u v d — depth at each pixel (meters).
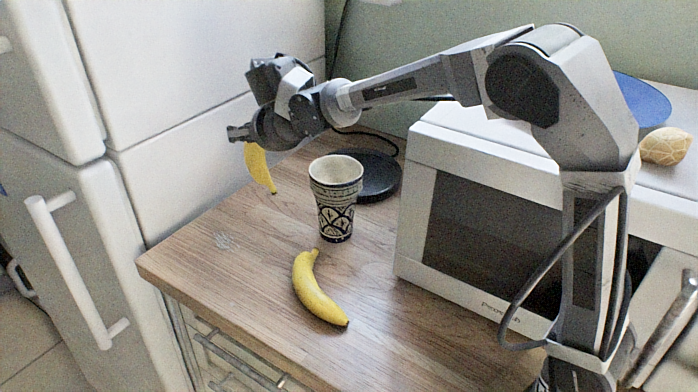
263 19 0.823
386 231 0.795
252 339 0.619
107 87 0.615
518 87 0.331
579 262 0.378
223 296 0.667
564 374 0.422
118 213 0.699
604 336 0.366
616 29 0.735
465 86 0.362
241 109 0.854
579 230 0.315
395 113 1.054
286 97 0.564
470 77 0.355
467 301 0.631
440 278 0.638
